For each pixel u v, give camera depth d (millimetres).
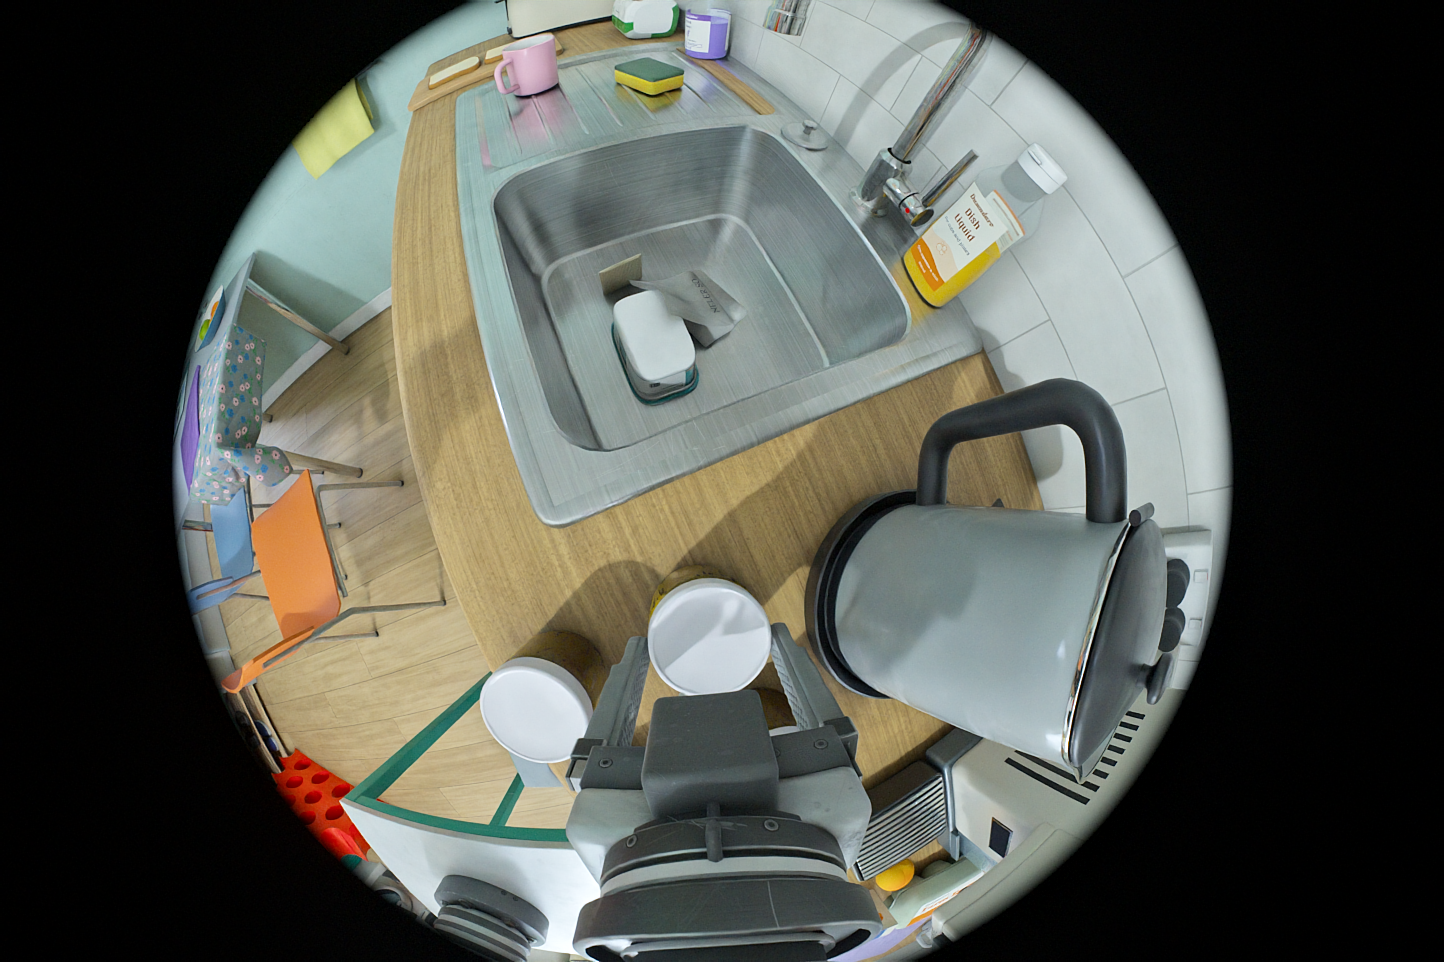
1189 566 108
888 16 132
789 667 156
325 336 911
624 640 257
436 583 1041
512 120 312
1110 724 60
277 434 981
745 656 186
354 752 851
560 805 975
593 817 67
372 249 831
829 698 127
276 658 326
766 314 489
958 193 255
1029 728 87
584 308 461
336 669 912
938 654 145
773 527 280
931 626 154
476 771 952
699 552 271
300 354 949
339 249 716
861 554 237
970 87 146
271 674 800
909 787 227
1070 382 114
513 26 300
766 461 285
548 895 239
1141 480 179
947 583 156
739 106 352
